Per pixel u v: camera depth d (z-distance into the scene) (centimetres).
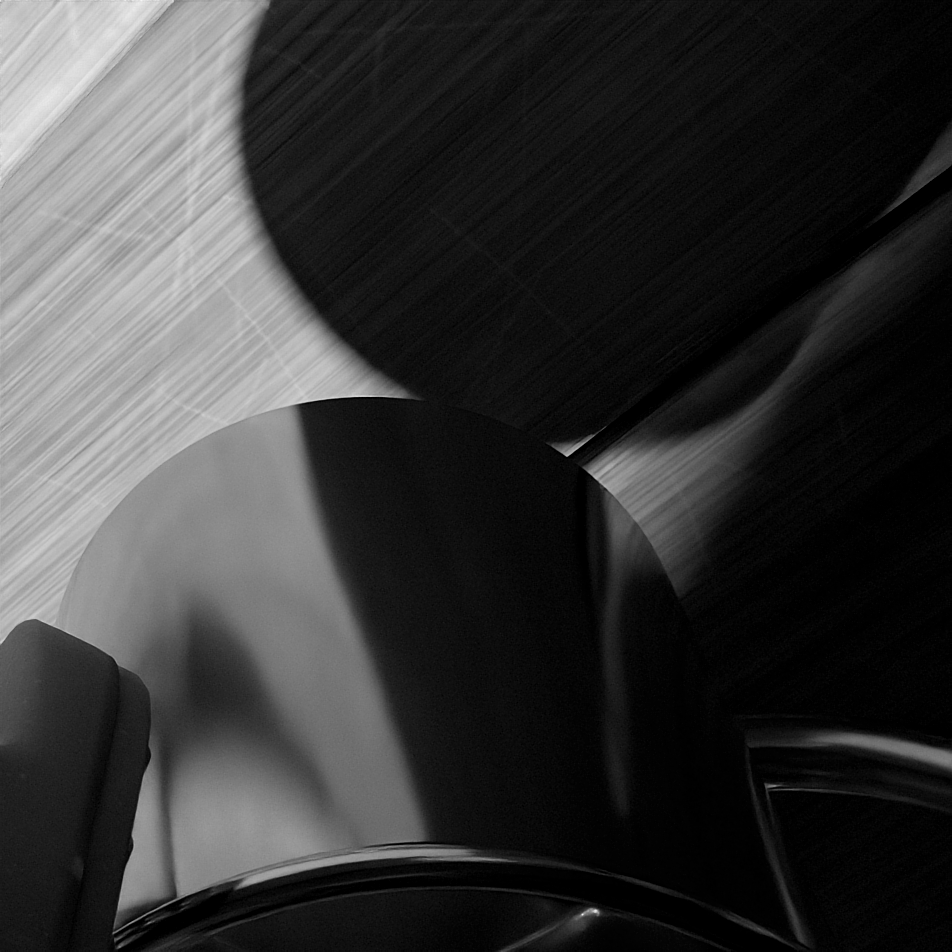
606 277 28.1
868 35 26.3
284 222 28.7
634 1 26.7
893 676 29.2
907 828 30.0
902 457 28.1
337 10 27.5
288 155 28.3
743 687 29.7
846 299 27.5
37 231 29.5
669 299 28.0
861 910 30.6
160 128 28.6
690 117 27.1
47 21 21.9
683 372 28.9
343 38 27.6
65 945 13.5
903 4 26.1
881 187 26.9
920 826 29.9
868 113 26.7
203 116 28.4
